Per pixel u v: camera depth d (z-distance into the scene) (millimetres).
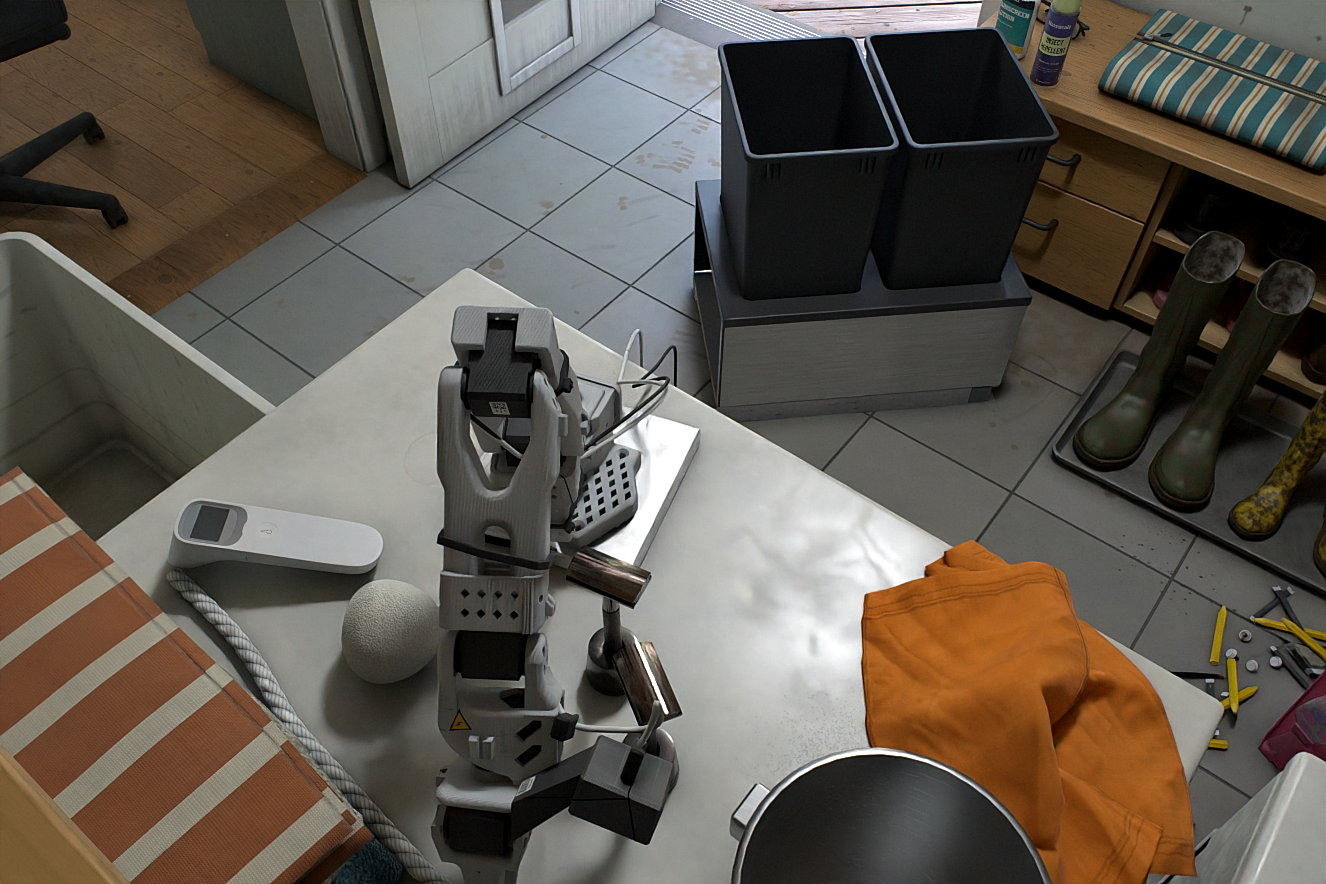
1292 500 2021
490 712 555
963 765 661
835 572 765
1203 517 1997
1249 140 1927
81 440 1373
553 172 2656
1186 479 1980
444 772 579
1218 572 1923
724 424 852
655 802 518
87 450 1387
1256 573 1921
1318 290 2027
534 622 545
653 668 586
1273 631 1848
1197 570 1925
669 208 2568
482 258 2457
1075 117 2033
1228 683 1787
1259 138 1913
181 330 2312
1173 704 701
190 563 749
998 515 2002
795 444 2110
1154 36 2061
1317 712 1506
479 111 2680
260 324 2323
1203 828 1635
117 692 556
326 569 745
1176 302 1935
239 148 2721
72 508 1340
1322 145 1865
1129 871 625
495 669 550
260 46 2742
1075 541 1965
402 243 2490
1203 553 1948
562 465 676
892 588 752
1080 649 695
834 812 568
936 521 1994
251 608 747
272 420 855
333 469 824
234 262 2449
